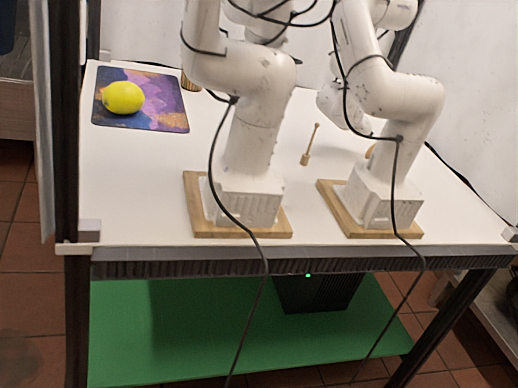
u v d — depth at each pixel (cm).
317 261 74.9
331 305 127.2
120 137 88.5
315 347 117.0
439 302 180.6
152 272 65.6
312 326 122.7
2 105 152.7
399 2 77.3
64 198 57.7
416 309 173.4
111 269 62.8
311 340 118.6
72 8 43.7
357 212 82.1
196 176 81.0
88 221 62.6
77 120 51.0
